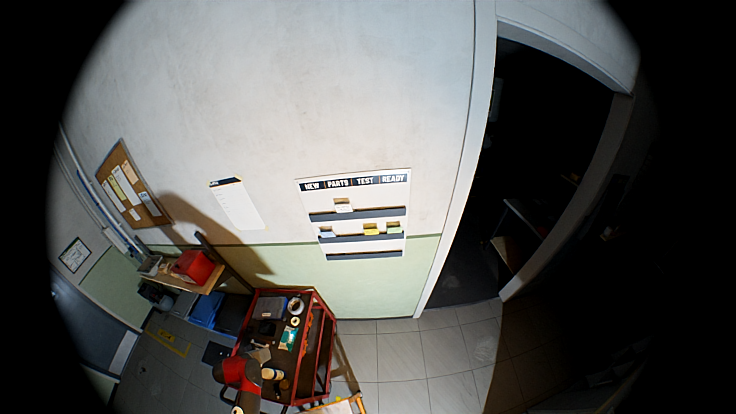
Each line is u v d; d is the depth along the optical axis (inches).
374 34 12.17
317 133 18.96
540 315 49.53
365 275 39.56
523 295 57.40
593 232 27.91
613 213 23.94
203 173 21.46
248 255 35.48
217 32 9.77
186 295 47.83
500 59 89.03
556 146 116.66
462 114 17.06
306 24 11.17
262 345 31.47
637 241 30.50
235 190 23.85
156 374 32.30
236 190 23.85
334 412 24.20
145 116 13.39
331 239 29.76
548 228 44.18
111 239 32.18
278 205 25.99
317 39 12.31
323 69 14.38
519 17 8.23
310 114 17.47
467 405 33.62
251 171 21.88
